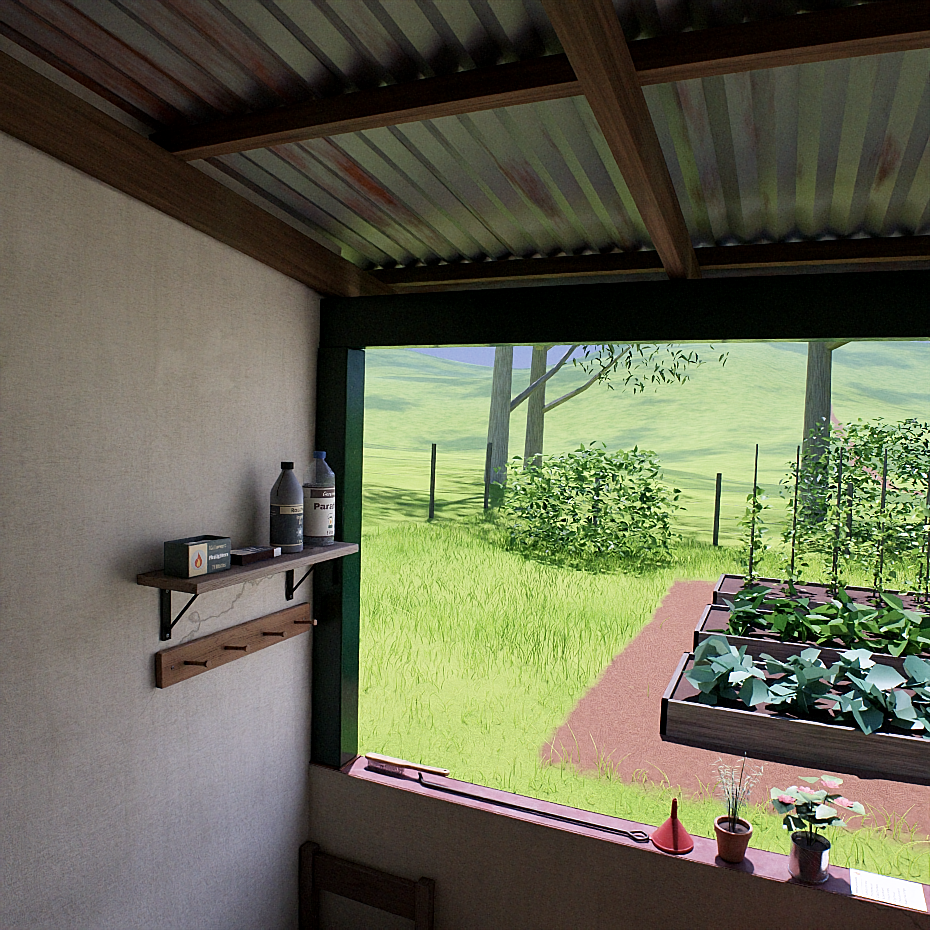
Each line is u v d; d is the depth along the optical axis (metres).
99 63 1.264
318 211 1.889
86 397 1.381
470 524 12.156
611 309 1.724
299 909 2.093
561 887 1.804
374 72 1.253
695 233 1.841
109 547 1.446
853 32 0.952
